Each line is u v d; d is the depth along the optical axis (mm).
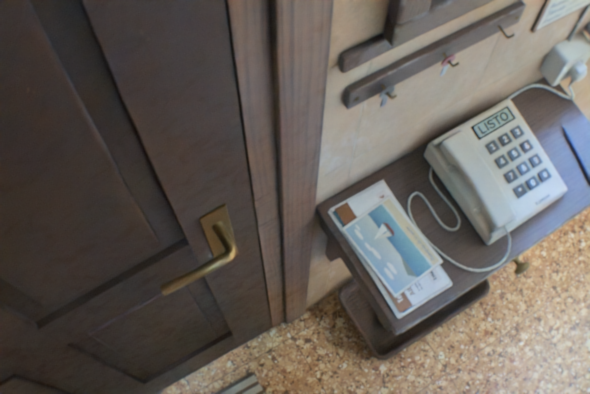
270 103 761
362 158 1098
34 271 799
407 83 928
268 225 1130
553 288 2001
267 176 944
